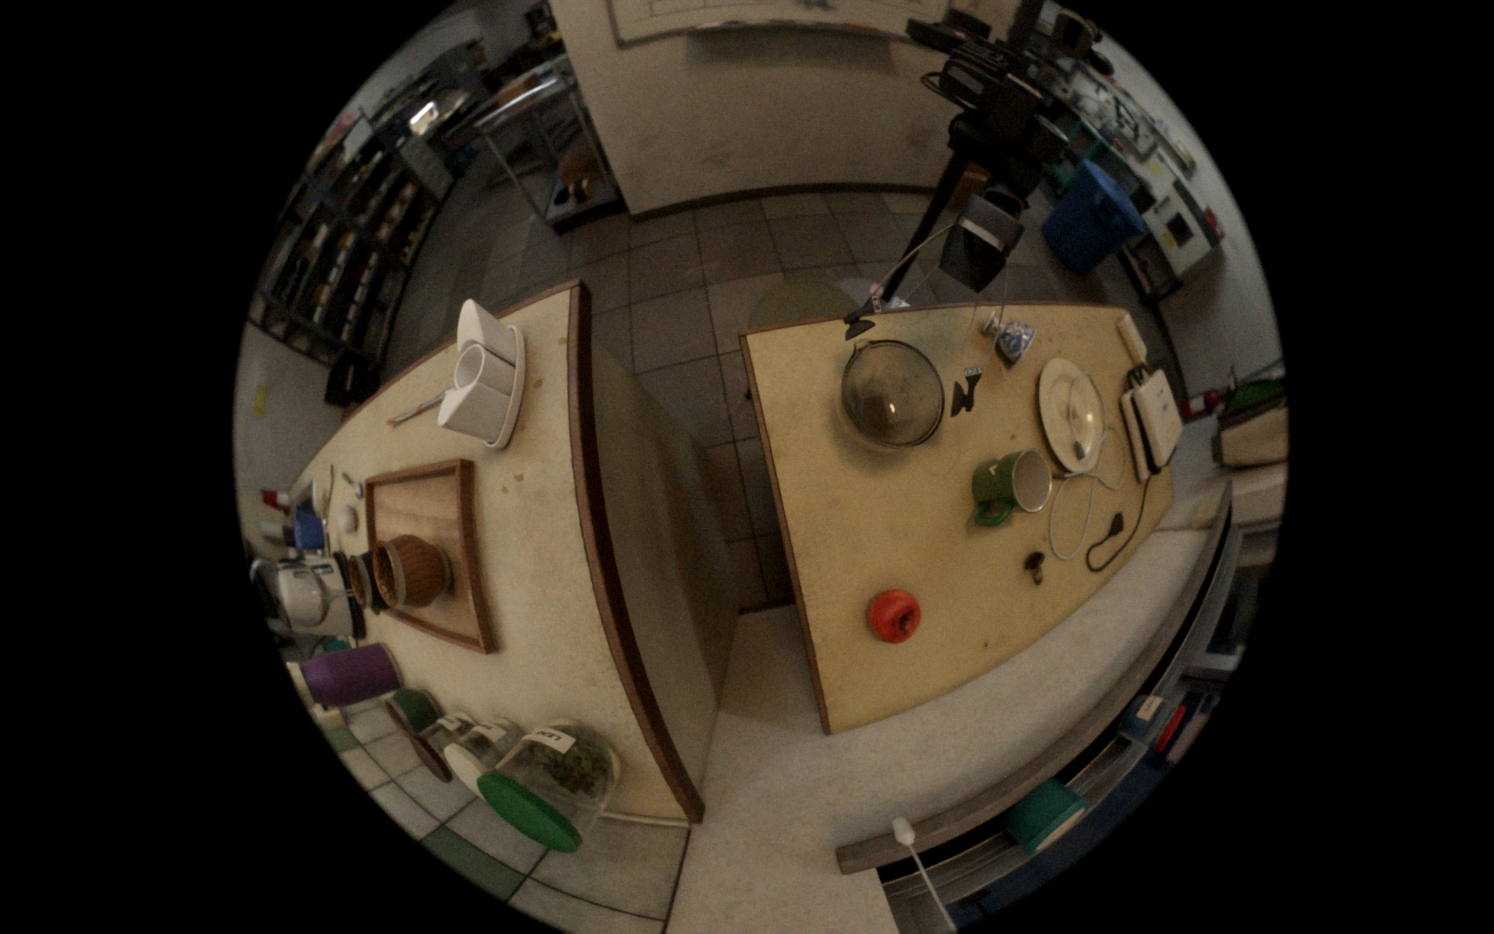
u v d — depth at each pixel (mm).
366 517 219
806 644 364
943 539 387
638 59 549
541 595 235
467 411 201
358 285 865
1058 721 165
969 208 183
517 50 1595
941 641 359
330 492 237
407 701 138
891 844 103
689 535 633
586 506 251
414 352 1292
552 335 282
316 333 519
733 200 1393
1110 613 275
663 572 426
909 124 966
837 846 130
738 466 1159
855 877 81
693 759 275
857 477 404
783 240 1349
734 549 1105
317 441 702
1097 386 432
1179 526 278
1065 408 417
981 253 239
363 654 132
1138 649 157
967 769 179
